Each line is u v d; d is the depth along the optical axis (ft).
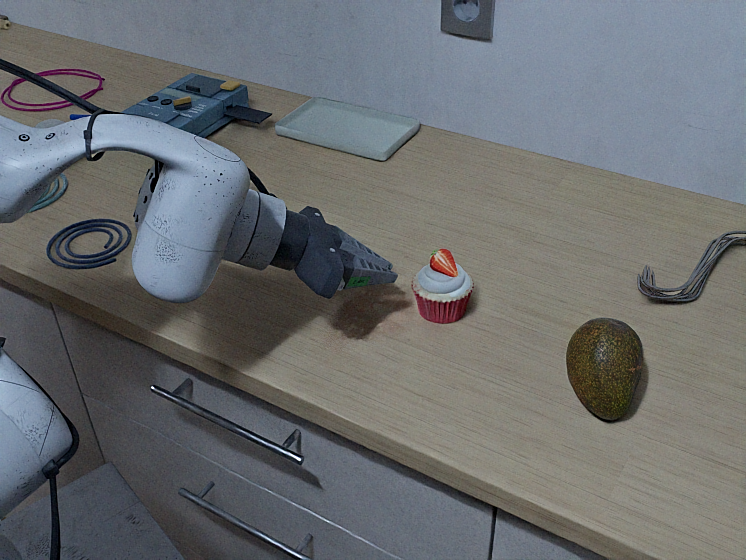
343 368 2.829
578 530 2.318
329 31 4.308
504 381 2.756
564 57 3.686
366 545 3.138
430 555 2.931
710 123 3.492
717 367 2.781
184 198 2.219
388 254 3.363
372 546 3.117
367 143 4.118
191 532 3.982
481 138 4.155
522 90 3.887
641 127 3.667
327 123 4.308
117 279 3.277
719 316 2.993
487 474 2.445
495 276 3.223
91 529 2.951
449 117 4.191
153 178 2.429
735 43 3.268
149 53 5.147
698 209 3.567
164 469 3.760
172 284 2.303
